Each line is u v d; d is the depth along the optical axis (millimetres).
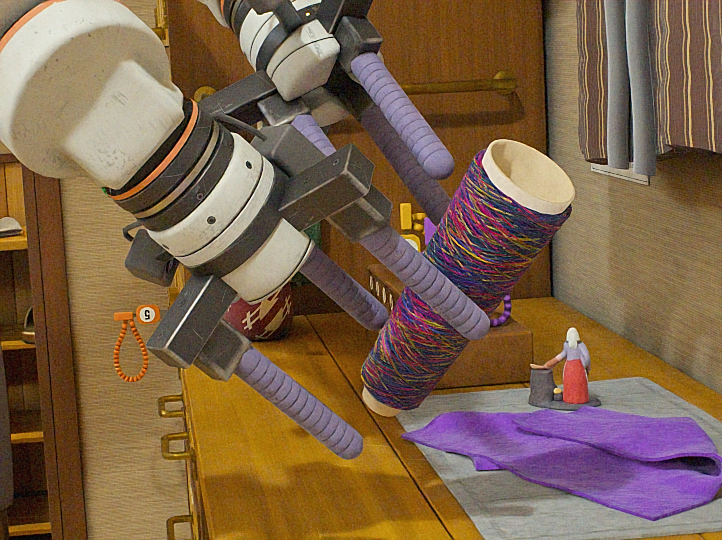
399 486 984
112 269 2233
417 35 1607
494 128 1634
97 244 2225
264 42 888
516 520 896
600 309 1524
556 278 1680
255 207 742
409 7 1602
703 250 1232
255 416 1188
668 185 1303
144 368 1943
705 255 1228
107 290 2236
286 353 1423
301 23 878
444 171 821
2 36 688
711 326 1226
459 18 1611
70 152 703
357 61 861
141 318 1934
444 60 1615
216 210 733
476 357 1246
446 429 1091
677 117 1005
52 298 2218
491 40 1620
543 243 793
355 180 727
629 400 1171
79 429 2260
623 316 1452
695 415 1114
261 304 1468
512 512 912
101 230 2223
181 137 722
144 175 724
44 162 705
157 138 714
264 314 1469
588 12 1184
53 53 670
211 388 1292
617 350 1365
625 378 1245
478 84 1568
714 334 1220
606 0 1134
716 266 1206
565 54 1584
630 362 1314
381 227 750
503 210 773
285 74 876
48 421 2243
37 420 3733
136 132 709
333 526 909
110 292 2237
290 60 874
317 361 1381
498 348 1248
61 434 2248
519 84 1631
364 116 908
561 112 1615
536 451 1006
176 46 1572
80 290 2231
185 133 724
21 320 3806
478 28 1616
